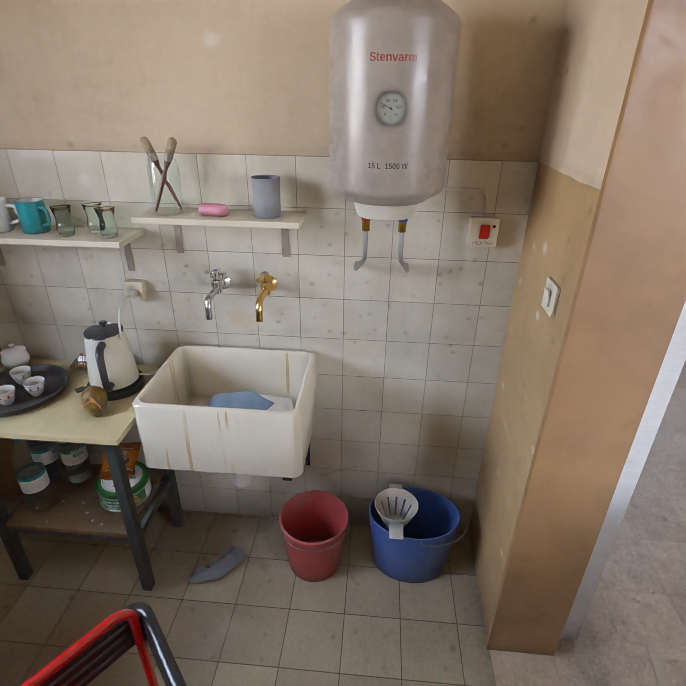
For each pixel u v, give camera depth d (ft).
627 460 4.242
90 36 4.344
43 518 5.641
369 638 5.427
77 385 5.425
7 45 4.434
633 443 4.154
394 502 6.155
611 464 4.026
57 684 2.820
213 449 4.717
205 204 4.645
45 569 6.149
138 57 4.390
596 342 3.530
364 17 3.247
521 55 4.139
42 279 5.489
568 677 5.093
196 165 4.764
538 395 4.179
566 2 3.945
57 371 5.630
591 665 5.203
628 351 3.541
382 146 3.567
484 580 5.715
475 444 6.055
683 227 3.110
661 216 3.090
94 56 4.416
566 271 3.695
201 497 6.890
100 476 5.756
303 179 4.741
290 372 5.622
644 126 2.865
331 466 6.419
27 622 5.539
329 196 4.795
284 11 4.135
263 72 4.362
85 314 5.655
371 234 4.936
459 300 5.188
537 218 4.440
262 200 4.491
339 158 3.799
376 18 3.218
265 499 6.803
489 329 5.315
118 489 5.130
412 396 5.803
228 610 5.697
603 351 3.558
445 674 5.103
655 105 2.811
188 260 5.234
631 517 7.027
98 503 5.854
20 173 4.947
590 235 3.216
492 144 4.479
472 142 4.486
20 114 4.705
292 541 5.686
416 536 6.615
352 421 6.049
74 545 6.475
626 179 3.006
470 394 5.722
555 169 4.039
